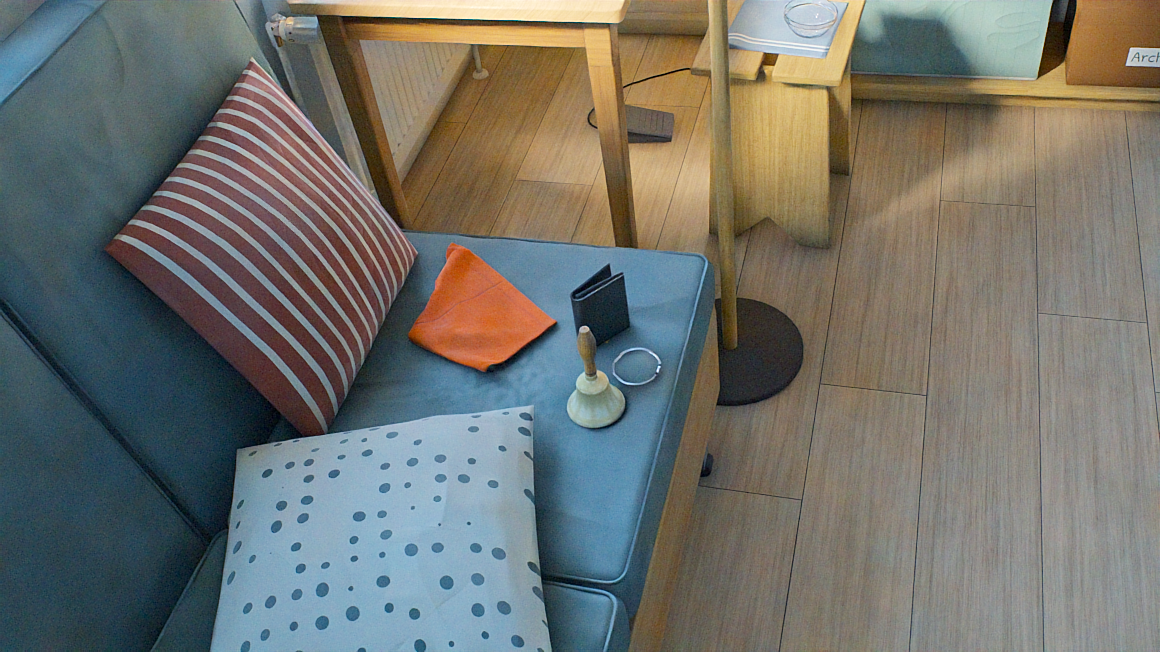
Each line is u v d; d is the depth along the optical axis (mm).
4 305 1284
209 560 1493
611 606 1374
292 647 1263
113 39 1428
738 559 1871
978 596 1769
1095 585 1756
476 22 1851
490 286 1775
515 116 2844
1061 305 2168
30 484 1295
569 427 1565
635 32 3039
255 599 1307
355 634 1264
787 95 2117
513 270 1807
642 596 1505
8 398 1271
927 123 2610
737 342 2180
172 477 1515
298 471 1424
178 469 1522
